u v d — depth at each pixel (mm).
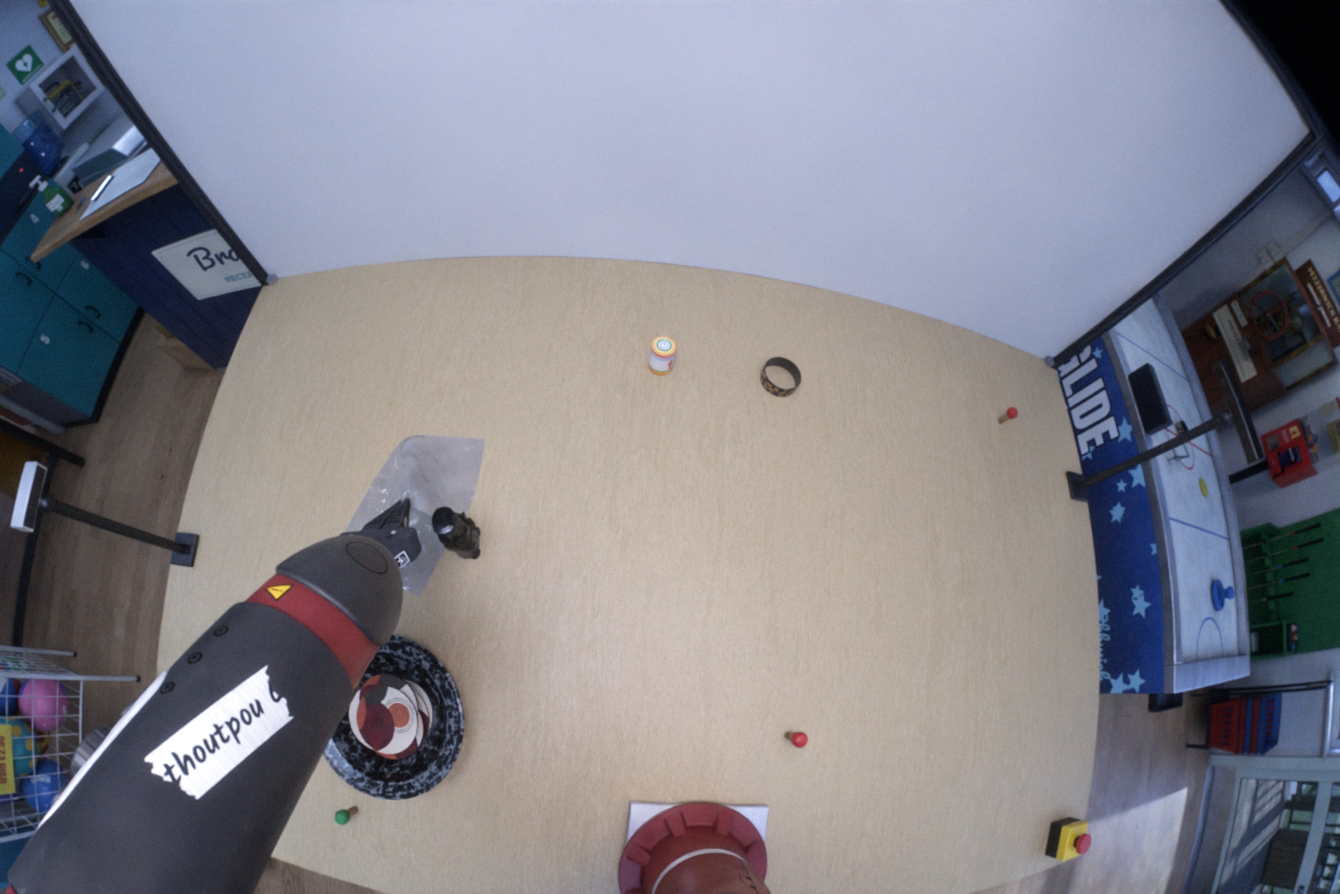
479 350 749
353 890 1256
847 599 662
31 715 873
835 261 701
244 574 678
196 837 118
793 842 593
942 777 603
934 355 751
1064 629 642
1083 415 926
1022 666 633
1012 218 473
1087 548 672
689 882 423
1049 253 499
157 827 108
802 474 701
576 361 742
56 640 1415
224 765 143
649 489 697
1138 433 725
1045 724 609
